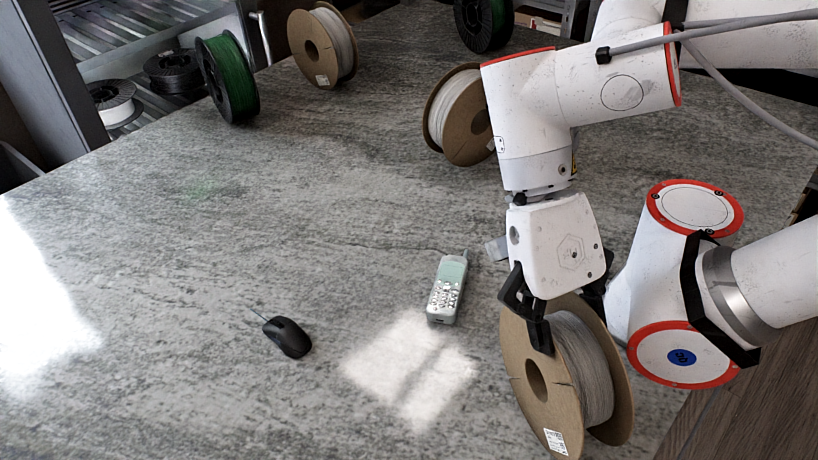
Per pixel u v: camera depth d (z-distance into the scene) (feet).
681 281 2.128
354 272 3.277
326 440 2.534
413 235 3.487
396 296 3.133
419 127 4.371
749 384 5.549
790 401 5.404
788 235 1.920
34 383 2.812
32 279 3.334
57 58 4.499
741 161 3.906
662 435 2.495
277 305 3.117
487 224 3.535
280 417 2.625
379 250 3.402
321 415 2.624
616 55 1.762
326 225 3.584
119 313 3.119
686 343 2.097
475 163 3.978
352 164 4.051
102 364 2.878
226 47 4.139
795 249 1.872
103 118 5.658
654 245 2.402
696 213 2.444
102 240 3.559
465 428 2.551
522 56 1.888
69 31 5.387
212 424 2.612
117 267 3.380
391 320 3.012
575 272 2.061
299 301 3.132
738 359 2.062
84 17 5.624
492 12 4.913
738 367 2.089
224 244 3.491
